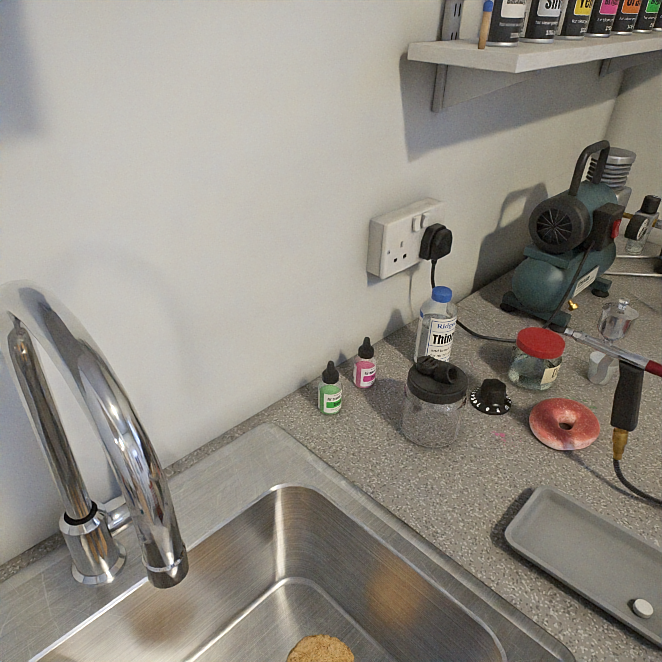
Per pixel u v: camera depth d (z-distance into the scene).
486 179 0.942
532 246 0.917
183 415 0.643
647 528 0.600
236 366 0.675
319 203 0.661
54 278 0.461
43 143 0.411
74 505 0.477
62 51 0.395
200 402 0.655
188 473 0.646
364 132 0.666
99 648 0.519
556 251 0.879
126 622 0.534
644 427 0.739
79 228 0.459
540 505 0.617
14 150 0.399
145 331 0.553
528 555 0.545
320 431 0.717
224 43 0.484
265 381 0.730
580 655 0.483
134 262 0.510
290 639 0.653
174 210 0.518
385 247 0.745
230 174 0.548
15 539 0.544
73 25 0.393
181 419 0.644
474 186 0.922
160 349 0.577
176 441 0.653
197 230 0.547
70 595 0.516
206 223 0.551
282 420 0.734
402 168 0.753
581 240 0.851
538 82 0.932
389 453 0.687
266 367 0.719
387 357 0.865
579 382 0.821
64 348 0.267
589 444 0.701
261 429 0.713
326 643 0.642
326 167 0.643
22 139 0.400
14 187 0.409
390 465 0.669
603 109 1.198
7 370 0.465
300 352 0.760
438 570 0.548
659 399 0.791
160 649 0.588
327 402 0.730
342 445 0.697
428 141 0.771
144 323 0.548
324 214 0.676
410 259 0.804
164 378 0.598
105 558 0.519
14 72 0.379
